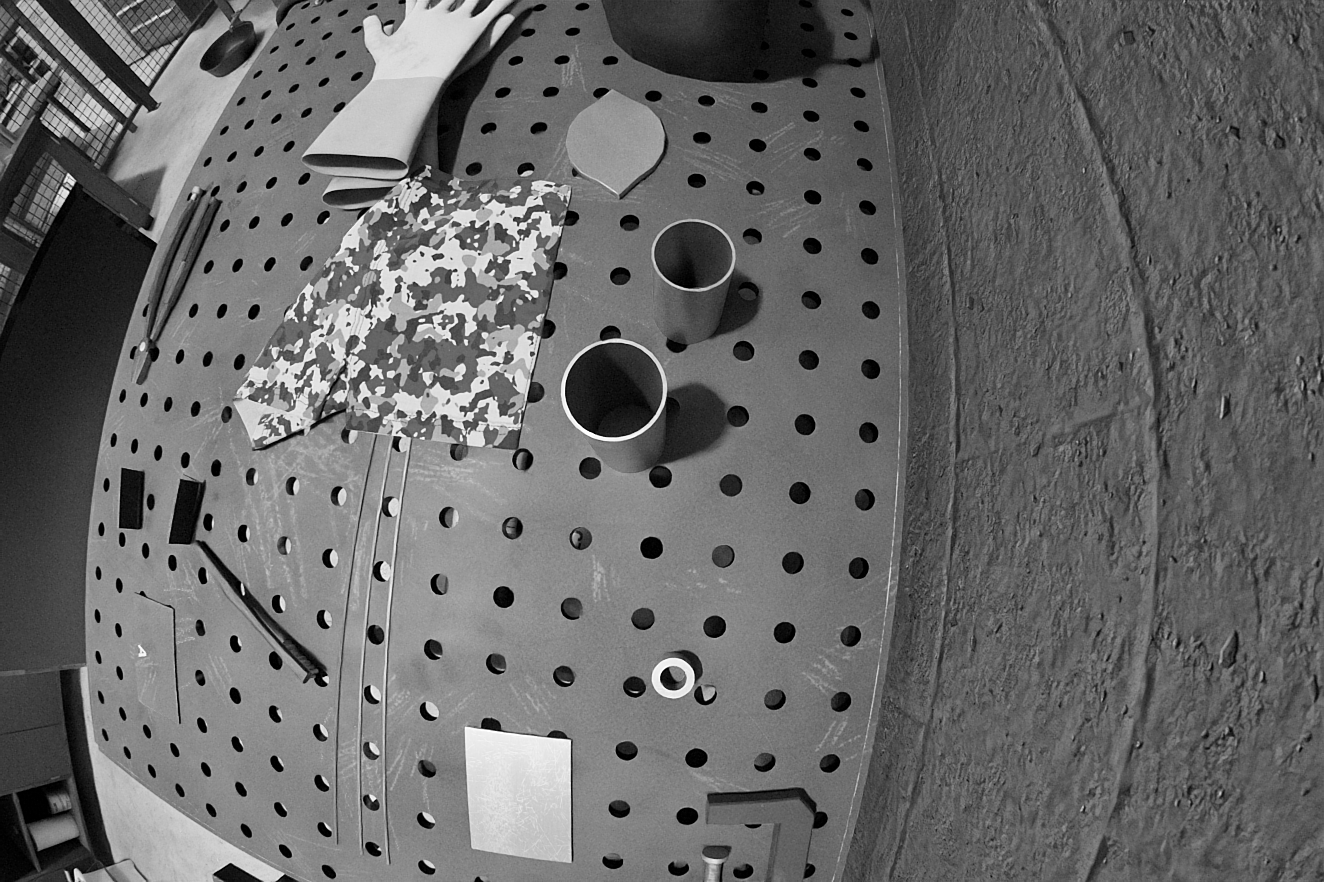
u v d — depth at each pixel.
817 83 0.454
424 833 0.324
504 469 0.380
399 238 0.396
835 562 0.368
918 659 0.383
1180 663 0.138
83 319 0.651
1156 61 0.145
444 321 0.395
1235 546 0.123
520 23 0.472
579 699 0.349
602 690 0.351
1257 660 0.098
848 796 0.333
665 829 0.330
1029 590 0.262
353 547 0.366
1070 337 0.248
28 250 0.479
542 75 0.454
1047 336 0.271
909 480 0.462
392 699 0.346
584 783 0.337
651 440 0.290
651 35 0.405
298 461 0.381
